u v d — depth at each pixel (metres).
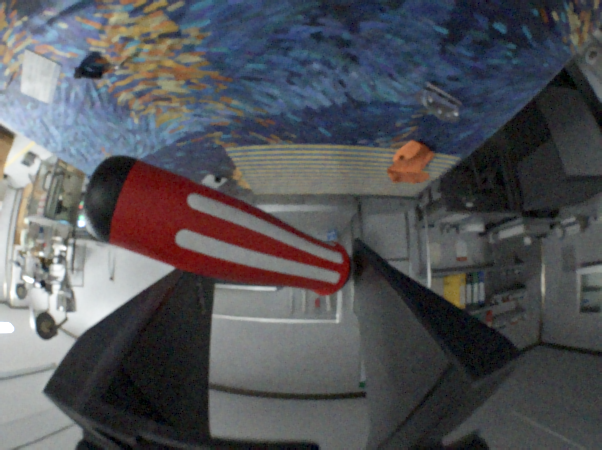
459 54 0.231
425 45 0.235
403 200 1.720
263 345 1.919
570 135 0.520
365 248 0.089
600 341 0.636
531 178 0.858
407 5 0.175
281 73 0.323
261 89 0.359
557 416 0.428
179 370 0.053
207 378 0.073
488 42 0.186
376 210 2.018
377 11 0.195
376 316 0.074
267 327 1.955
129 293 2.051
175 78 0.301
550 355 1.245
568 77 0.482
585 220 1.157
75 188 1.177
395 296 0.062
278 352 1.901
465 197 1.478
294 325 1.952
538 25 0.103
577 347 0.966
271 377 1.847
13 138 0.881
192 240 0.054
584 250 1.163
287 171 0.702
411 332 0.052
